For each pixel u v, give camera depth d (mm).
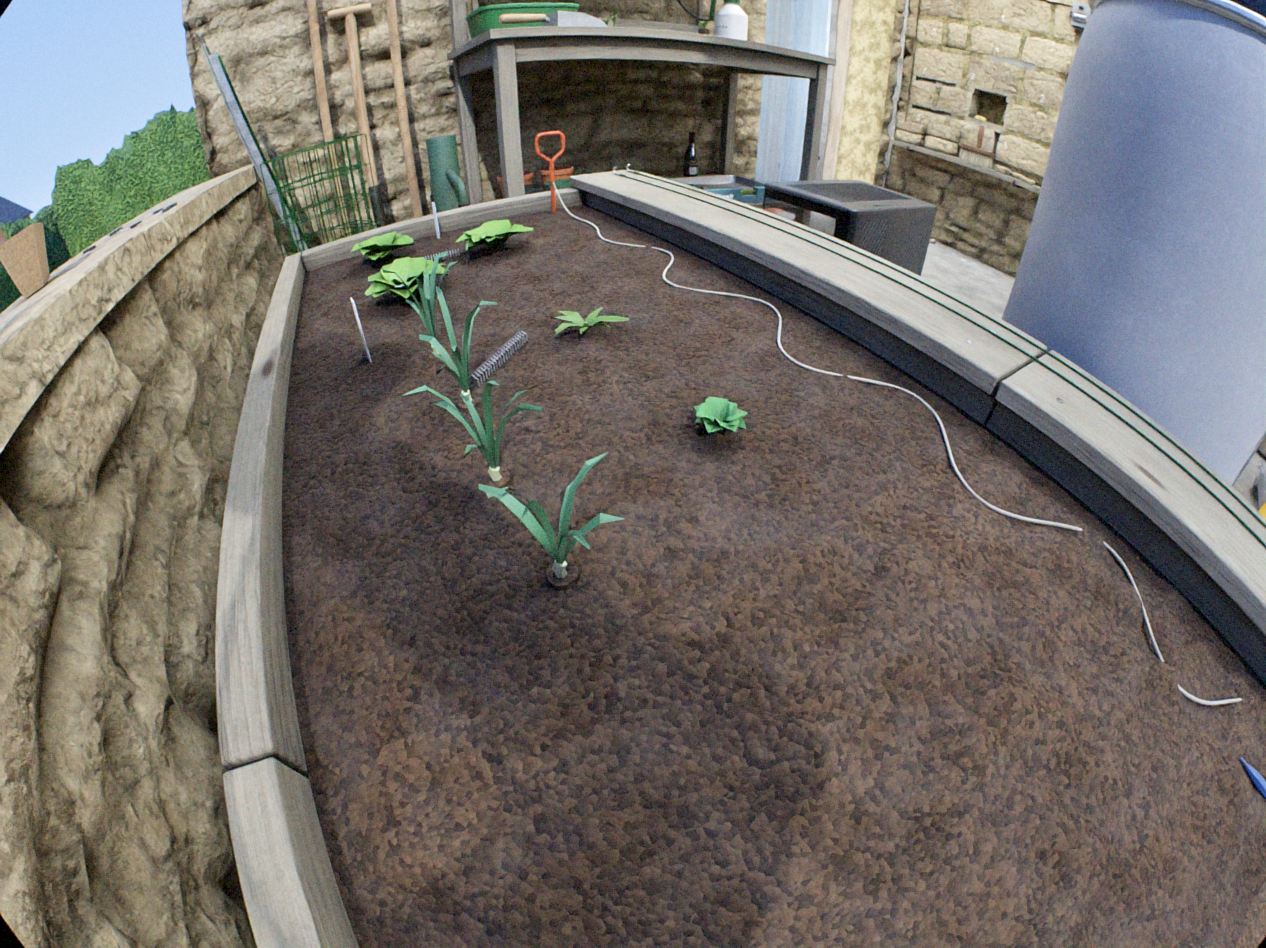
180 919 131
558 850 204
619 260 782
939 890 170
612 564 338
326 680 263
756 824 211
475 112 1379
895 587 321
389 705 255
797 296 650
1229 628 234
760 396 490
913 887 173
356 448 428
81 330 229
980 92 1771
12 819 60
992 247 2076
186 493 401
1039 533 345
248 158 1064
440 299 424
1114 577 311
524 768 231
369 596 309
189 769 232
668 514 372
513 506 301
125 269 304
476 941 165
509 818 215
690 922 174
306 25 907
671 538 354
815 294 620
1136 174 320
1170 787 170
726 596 316
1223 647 234
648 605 316
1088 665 255
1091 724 224
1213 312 295
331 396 499
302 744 228
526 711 260
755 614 303
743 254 683
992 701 245
